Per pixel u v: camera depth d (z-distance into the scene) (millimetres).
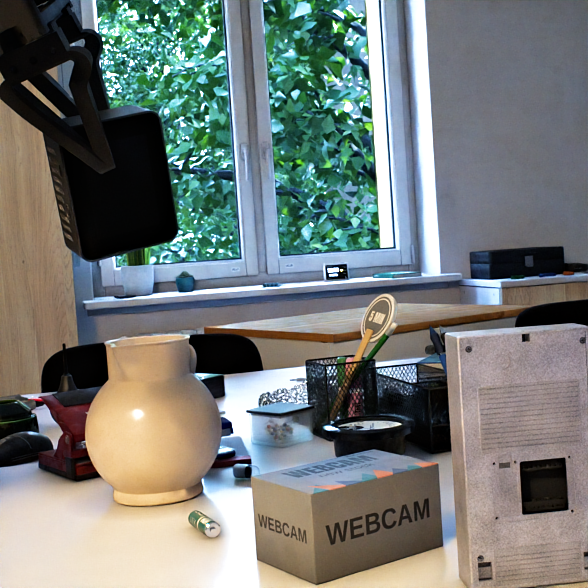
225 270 4363
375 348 1288
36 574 817
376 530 780
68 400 1210
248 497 1021
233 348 2191
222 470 1151
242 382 2004
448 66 4352
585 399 712
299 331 2536
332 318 2888
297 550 765
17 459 1334
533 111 4458
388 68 4519
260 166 4387
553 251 4233
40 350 3551
